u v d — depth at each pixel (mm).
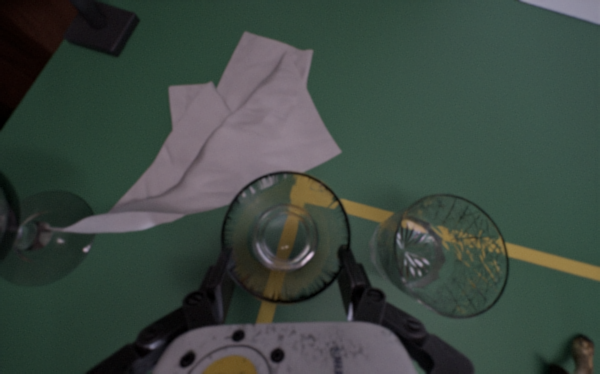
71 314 223
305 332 104
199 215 255
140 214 235
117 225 222
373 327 109
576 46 363
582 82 346
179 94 287
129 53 297
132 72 291
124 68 291
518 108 325
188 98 287
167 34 308
